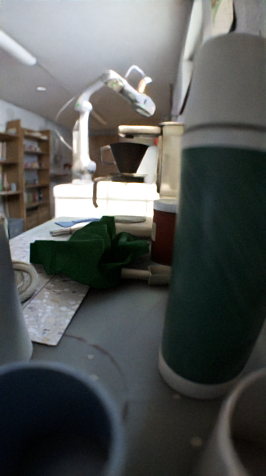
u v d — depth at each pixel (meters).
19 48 1.137
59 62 1.569
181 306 0.141
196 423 0.128
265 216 0.100
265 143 0.087
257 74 0.080
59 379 0.093
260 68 0.079
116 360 0.194
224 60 0.086
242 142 0.091
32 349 0.185
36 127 3.357
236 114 0.090
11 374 0.085
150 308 0.286
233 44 0.080
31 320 0.237
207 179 0.109
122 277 0.342
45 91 2.276
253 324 0.124
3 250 0.141
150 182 1.495
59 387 0.095
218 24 0.395
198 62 0.102
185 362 0.146
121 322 0.254
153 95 2.566
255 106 0.085
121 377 0.174
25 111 2.912
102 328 0.241
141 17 0.964
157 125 4.378
